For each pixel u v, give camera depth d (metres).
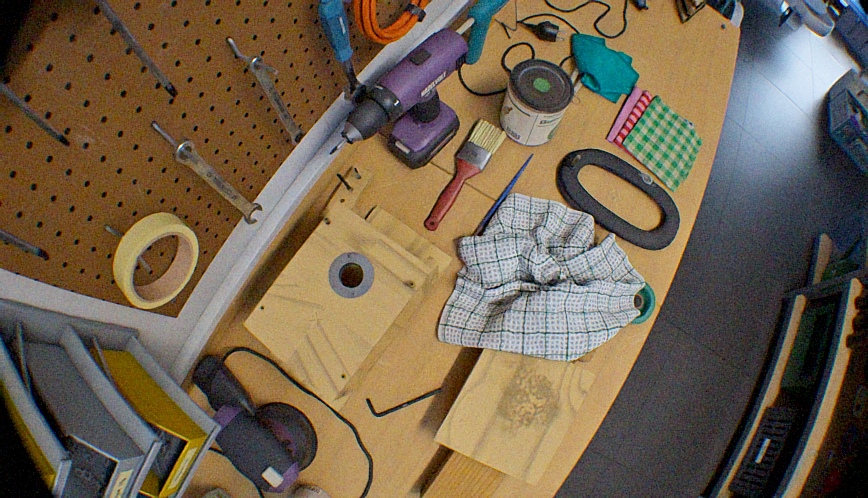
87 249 0.276
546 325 0.565
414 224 0.691
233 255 0.578
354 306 0.501
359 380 0.577
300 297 0.502
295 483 0.560
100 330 0.342
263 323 0.490
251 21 0.330
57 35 0.157
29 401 0.156
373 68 0.651
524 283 0.629
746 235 1.661
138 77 0.249
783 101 1.933
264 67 0.328
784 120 1.887
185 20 0.260
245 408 0.549
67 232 0.245
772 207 1.710
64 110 0.195
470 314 0.630
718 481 1.253
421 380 0.620
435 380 0.621
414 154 0.680
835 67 2.132
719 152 1.784
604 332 0.565
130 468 0.238
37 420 0.153
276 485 0.443
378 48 0.578
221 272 0.568
